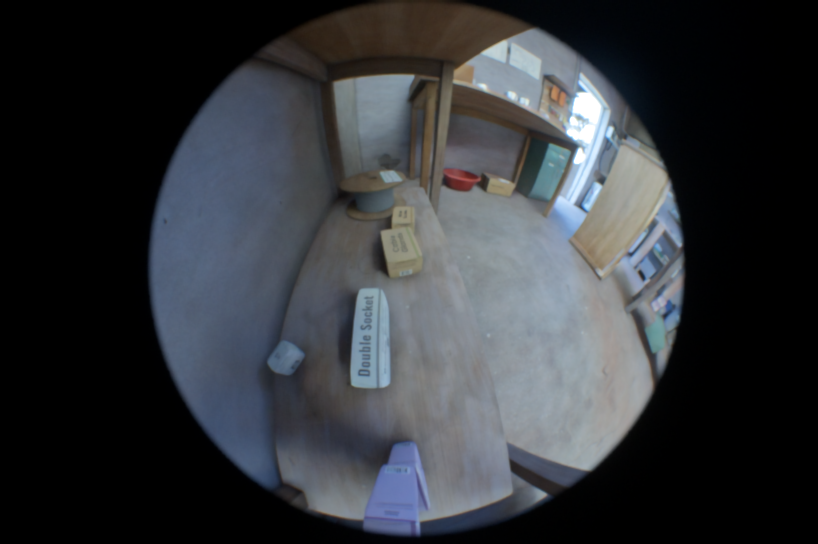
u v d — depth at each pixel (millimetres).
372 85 666
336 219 532
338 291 334
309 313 290
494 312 526
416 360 250
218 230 115
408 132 1067
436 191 730
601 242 618
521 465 91
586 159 1166
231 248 149
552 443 162
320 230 487
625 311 444
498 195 1303
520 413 278
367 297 230
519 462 102
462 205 1060
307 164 391
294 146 293
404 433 160
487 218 965
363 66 233
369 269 382
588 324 449
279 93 130
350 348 254
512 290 592
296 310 290
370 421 170
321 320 284
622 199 361
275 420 121
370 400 196
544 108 718
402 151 1207
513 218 1015
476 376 228
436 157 589
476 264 679
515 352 421
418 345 269
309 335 258
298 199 376
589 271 699
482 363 244
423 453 134
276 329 255
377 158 1230
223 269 130
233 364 108
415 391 212
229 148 89
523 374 366
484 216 980
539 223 1029
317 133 401
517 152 1221
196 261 73
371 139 1067
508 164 1349
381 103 815
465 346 268
